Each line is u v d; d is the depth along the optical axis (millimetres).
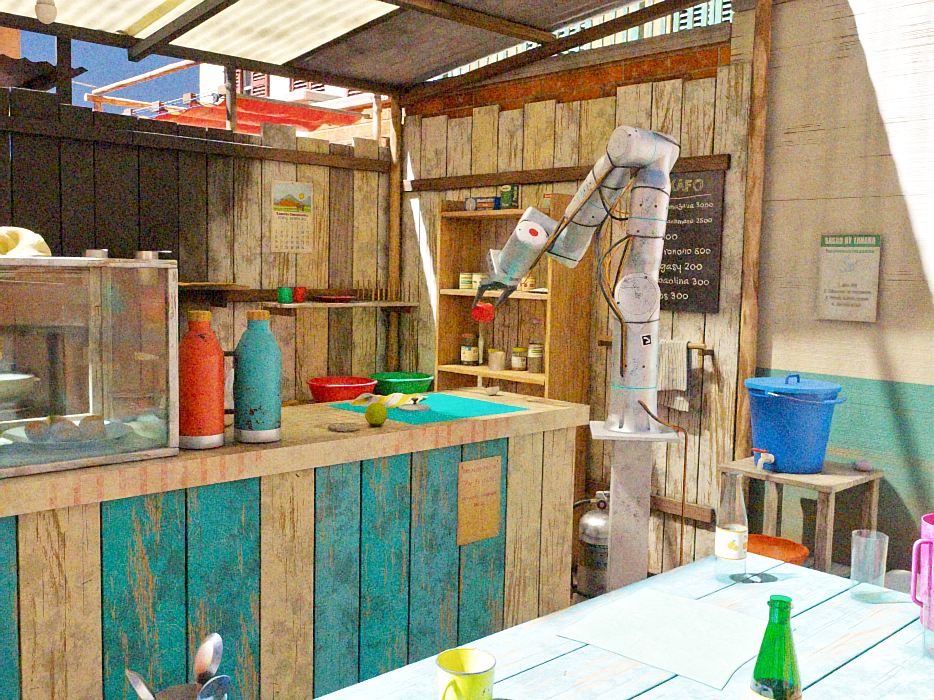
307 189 4609
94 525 1894
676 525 3781
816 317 3349
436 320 4356
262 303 4388
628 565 2495
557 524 2913
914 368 3107
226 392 2419
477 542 2671
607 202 2556
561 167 4111
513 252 2644
